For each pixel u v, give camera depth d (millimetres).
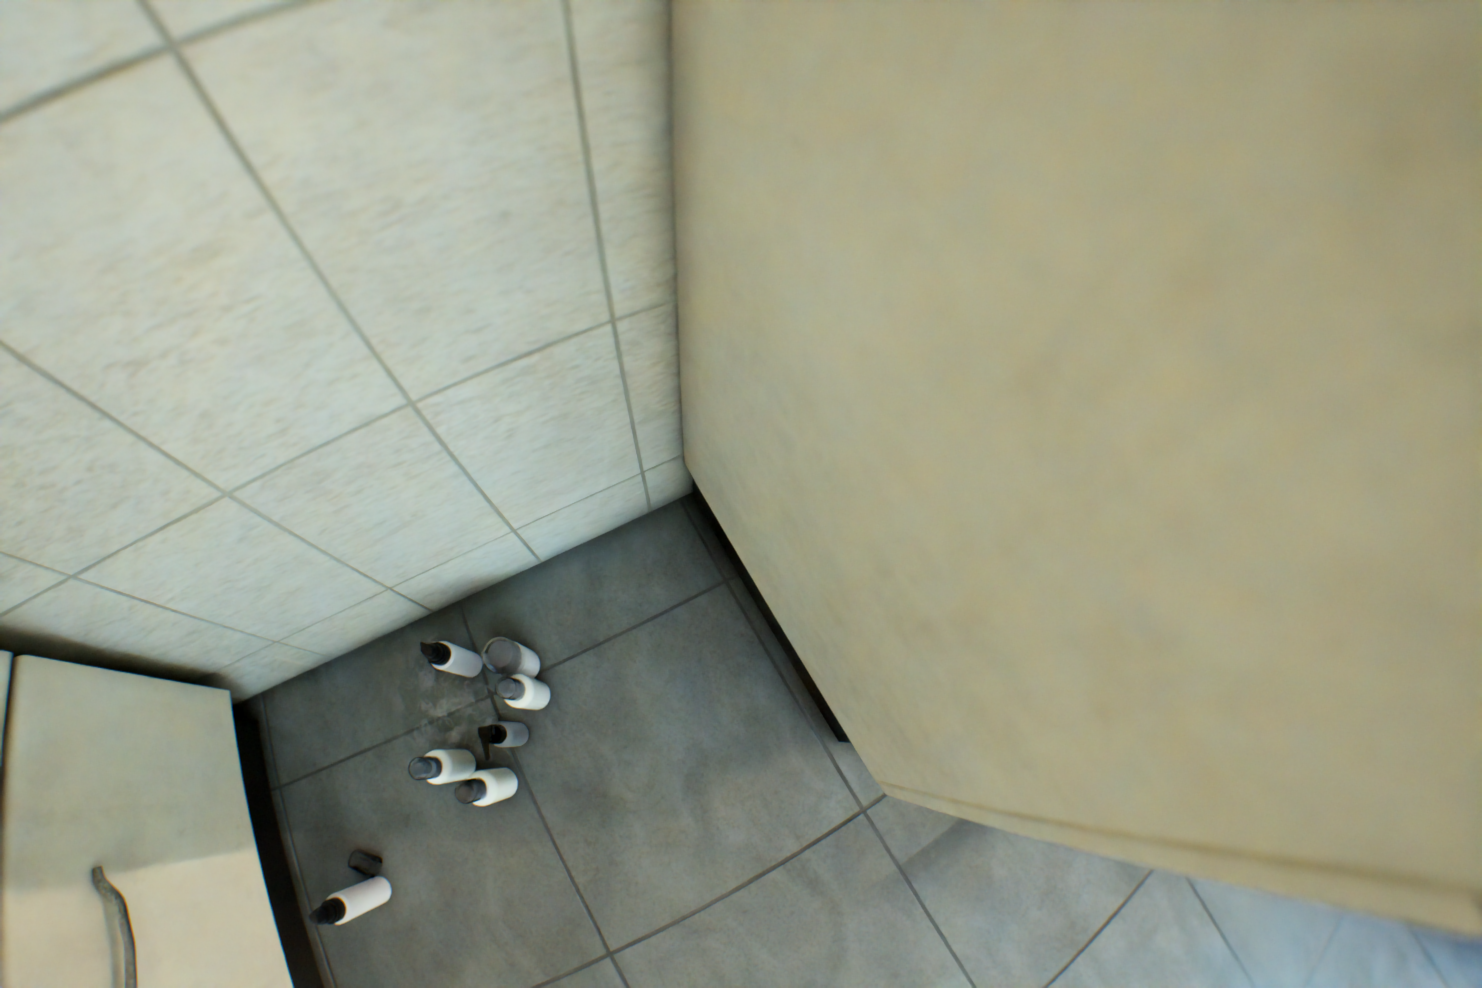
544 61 243
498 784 555
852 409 282
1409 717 73
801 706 706
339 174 230
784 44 187
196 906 320
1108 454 144
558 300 404
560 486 639
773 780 651
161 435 269
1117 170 103
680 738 673
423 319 344
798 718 696
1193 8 69
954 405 205
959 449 214
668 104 305
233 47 151
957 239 165
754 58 209
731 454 525
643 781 640
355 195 245
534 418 509
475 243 320
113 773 311
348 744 615
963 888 574
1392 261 59
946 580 263
